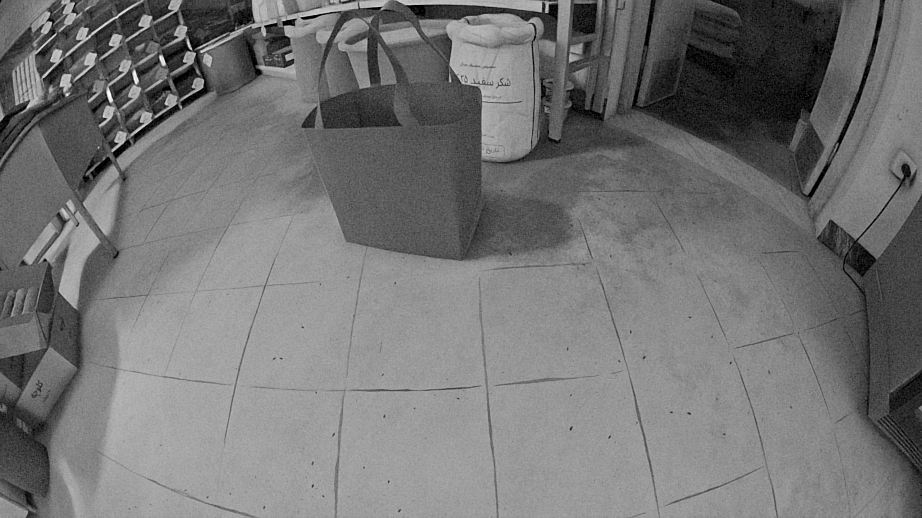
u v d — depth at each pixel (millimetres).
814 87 1848
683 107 1379
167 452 457
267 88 1857
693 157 1060
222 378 581
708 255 756
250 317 680
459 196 639
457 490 469
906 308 360
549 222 836
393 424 540
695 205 882
